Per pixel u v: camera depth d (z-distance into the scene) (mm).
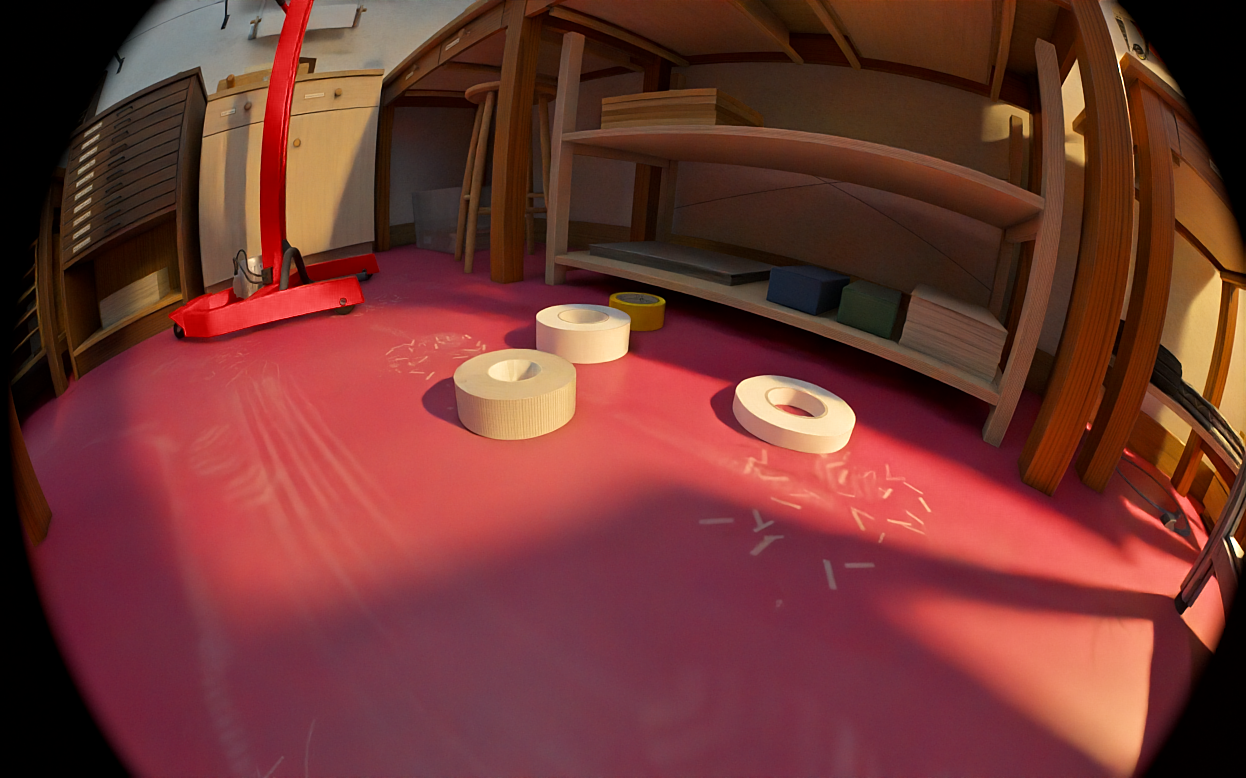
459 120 1804
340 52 1072
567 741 172
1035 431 404
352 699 161
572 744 171
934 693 182
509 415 412
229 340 641
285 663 161
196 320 584
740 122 787
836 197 1022
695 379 599
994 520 340
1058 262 623
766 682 211
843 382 647
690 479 395
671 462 418
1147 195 167
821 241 1104
